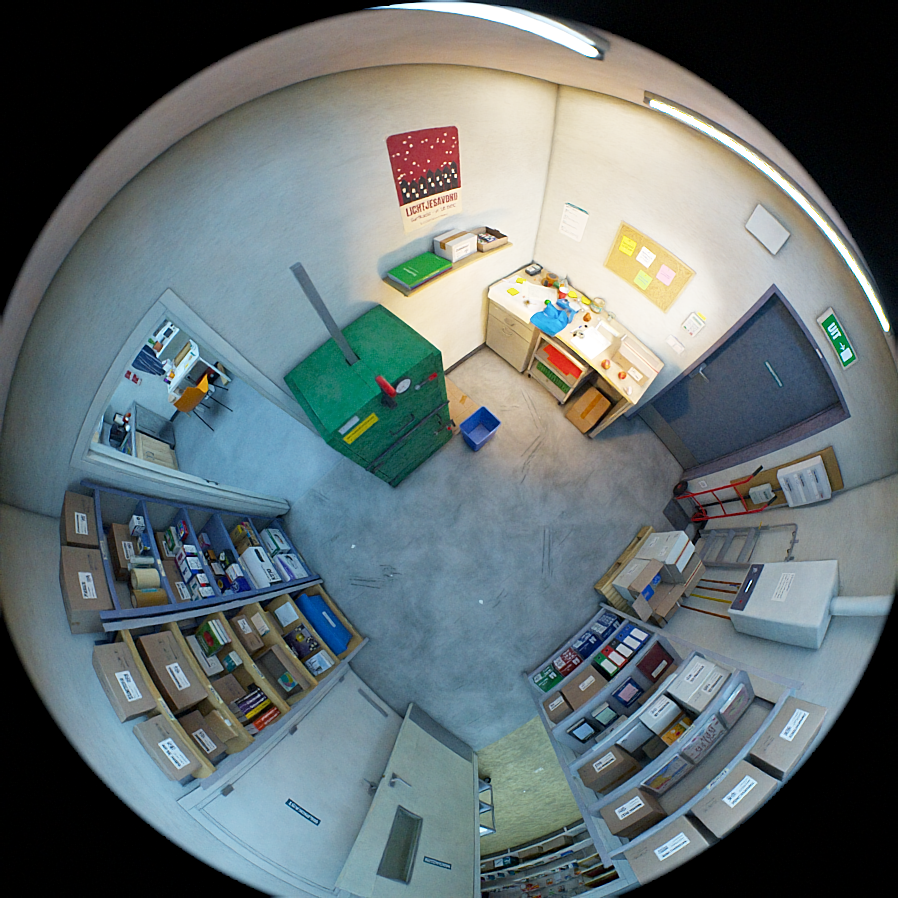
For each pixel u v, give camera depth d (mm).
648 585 1609
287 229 681
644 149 421
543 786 1418
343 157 517
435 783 1023
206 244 480
